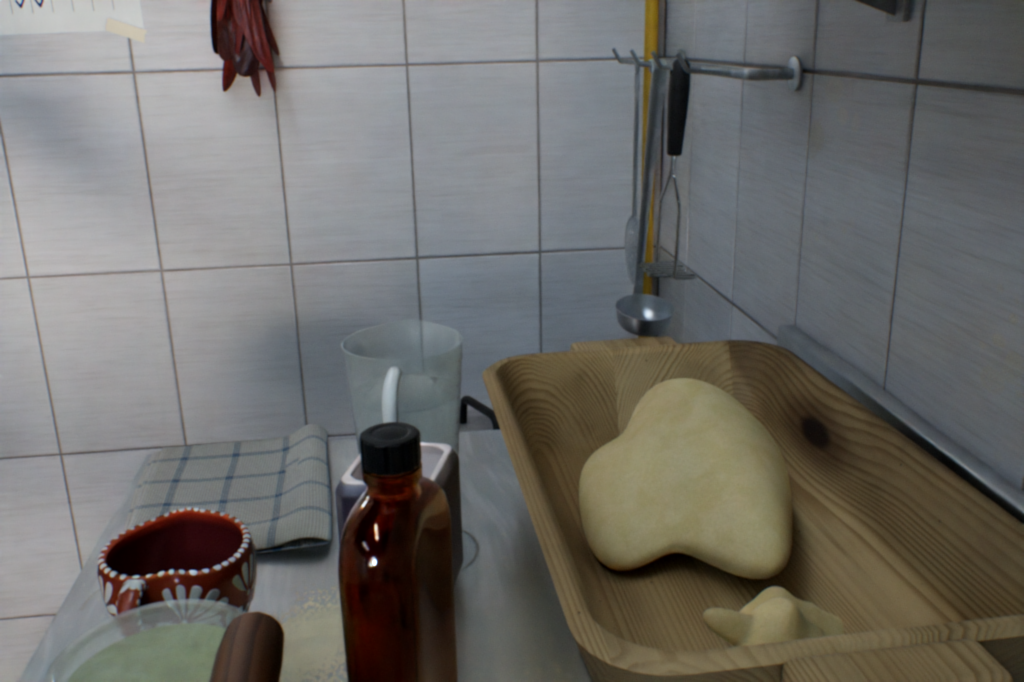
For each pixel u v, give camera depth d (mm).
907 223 804
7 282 1474
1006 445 687
